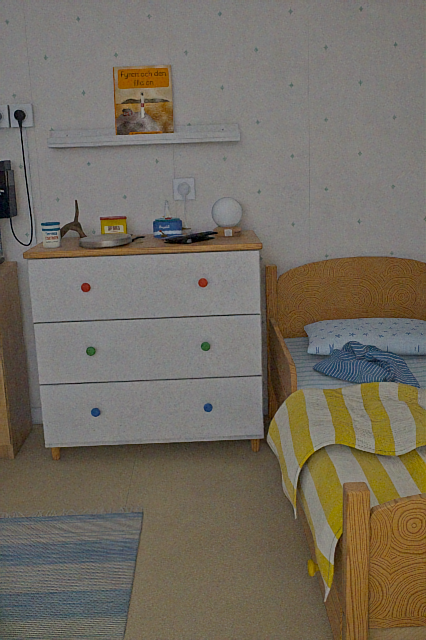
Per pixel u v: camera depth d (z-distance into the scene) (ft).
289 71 9.043
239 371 8.431
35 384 9.902
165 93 8.969
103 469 8.465
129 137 8.867
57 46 8.925
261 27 8.920
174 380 8.442
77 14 8.847
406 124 9.215
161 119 8.971
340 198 9.410
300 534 6.872
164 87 8.969
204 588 6.078
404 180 9.373
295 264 9.595
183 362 8.394
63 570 6.392
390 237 9.537
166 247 8.064
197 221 9.443
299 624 5.571
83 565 6.456
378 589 4.560
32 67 8.975
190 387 8.464
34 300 8.196
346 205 9.432
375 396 6.598
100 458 8.777
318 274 9.475
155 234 8.895
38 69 8.982
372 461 5.512
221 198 8.820
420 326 8.793
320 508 5.154
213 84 9.061
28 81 9.012
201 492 7.799
